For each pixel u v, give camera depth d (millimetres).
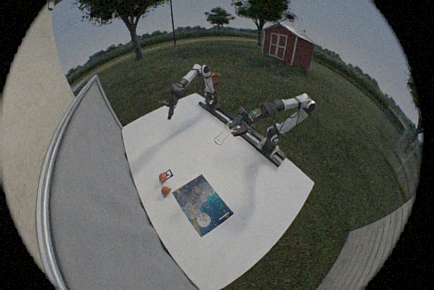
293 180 647
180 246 444
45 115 178
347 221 712
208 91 996
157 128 1000
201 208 582
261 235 464
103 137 508
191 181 687
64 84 340
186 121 1043
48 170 82
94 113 497
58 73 249
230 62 5034
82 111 342
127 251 209
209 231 500
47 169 78
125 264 155
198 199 615
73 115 263
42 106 153
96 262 84
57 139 135
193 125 1005
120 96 3265
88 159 294
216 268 366
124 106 2697
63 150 168
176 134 943
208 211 571
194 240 468
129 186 560
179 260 392
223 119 998
